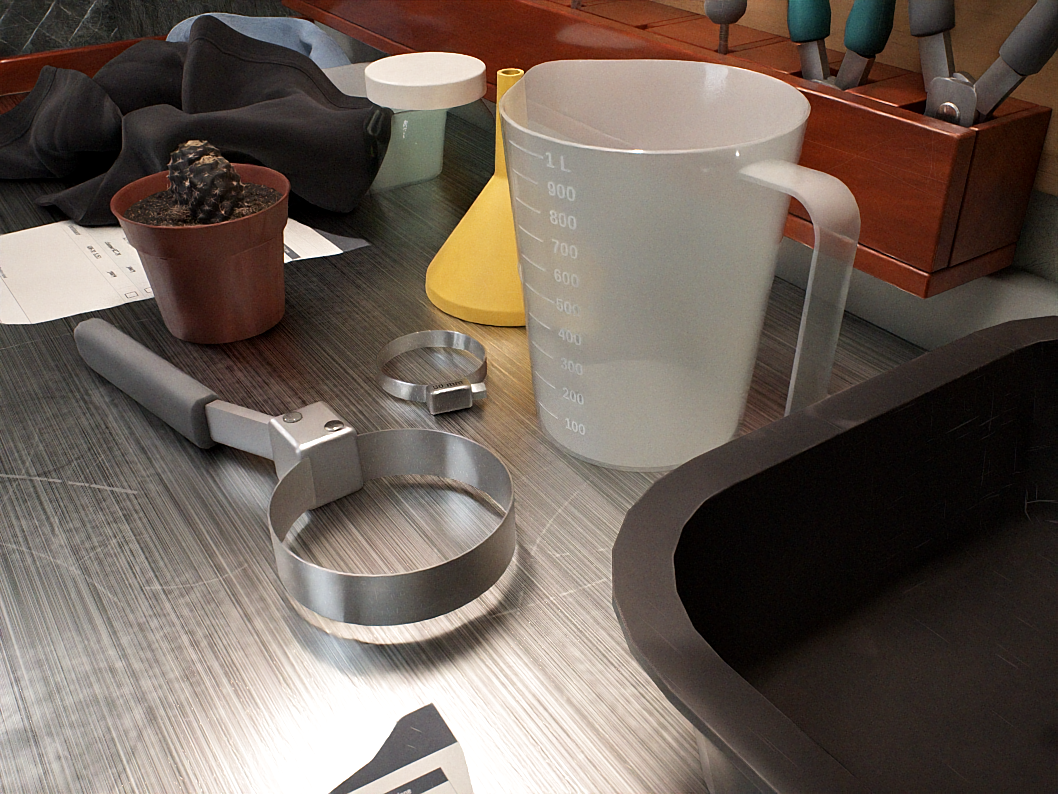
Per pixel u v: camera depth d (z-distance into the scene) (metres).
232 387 0.492
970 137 0.404
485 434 0.455
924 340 0.509
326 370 0.504
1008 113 0.421
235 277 0.507
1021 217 0.449
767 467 0.308
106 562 0.389
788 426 0.325
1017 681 0.331
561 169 0.361
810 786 0.215
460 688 0.334
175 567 0.386
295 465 0.395
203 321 0.518
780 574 0.327
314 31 0.869
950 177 0.409
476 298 0.537
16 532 0.405
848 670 0.336
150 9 1.601
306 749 0.316
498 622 0.359
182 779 0.307
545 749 0.314
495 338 0.527
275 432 0.411
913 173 0.422
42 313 0.558
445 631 0.356
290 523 0.398
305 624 0.360
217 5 1.332
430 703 0.329
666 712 0.325
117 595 0.374
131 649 0.352
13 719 0.328
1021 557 0.380
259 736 0.320
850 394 0.340
